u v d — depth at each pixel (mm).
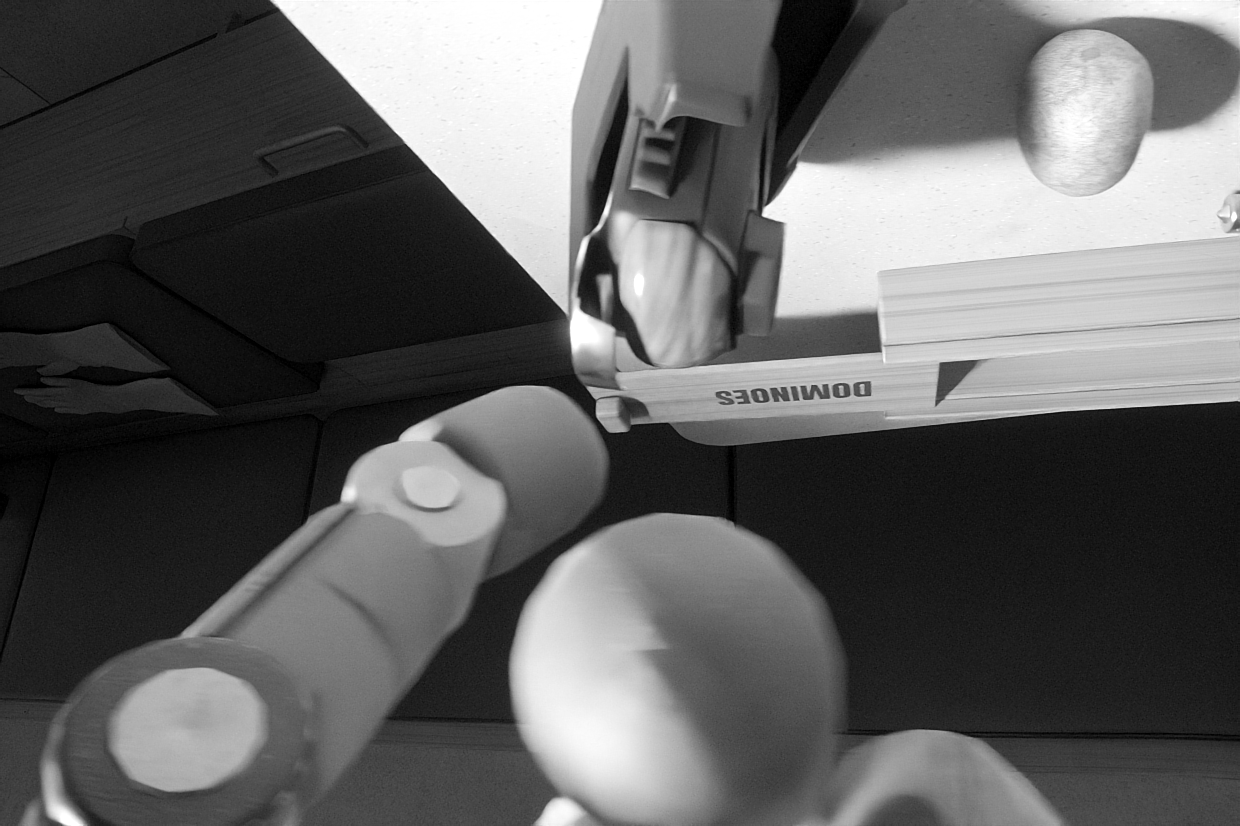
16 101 1394
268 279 993
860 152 331
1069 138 257
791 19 249
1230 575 750
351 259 946
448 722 1063
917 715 820
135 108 1162
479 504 91
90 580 1375
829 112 313
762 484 961
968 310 381
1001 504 852
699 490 990
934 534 868
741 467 983
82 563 1398
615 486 1036
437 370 1300
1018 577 823
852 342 466
